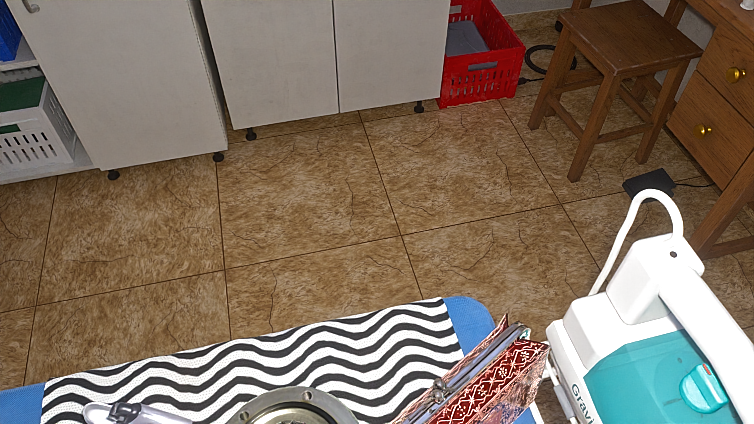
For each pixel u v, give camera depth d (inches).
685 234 65.50
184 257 63.46
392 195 69.51
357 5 62.02
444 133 76.86
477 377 14.08
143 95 60.14
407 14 64.43
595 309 17.79
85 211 67.89
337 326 19.53
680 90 75.46
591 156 73.98
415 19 65.20
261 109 69.89
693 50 59.57
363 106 73.53
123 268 62.47
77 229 66.07
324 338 19.21
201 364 18.58
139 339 56.81
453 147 75.06
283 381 18.23
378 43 66.55
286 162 73.27
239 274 61.97
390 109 80.16
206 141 67.15
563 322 18.89
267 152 74.48
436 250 64.08
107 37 54.11
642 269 15.72
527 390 15.98
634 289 16.28
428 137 76.34
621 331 17.28
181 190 70.10
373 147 75.07
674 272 15.22
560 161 73.37
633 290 16.34
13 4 49.42
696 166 72.81
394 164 73.00
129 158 66.25
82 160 67.08
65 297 60.00
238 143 75.62
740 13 42.60
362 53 67.10
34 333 57.17
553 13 92.43
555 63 68.33
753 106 43.88
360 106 73.41
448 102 79.99
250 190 70.09
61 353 55.74
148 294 60.28
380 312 19.98
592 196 69.39
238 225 66.47
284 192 69.86
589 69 74.75
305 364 18.62
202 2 57.41
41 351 55.86
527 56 87.69
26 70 72.17
